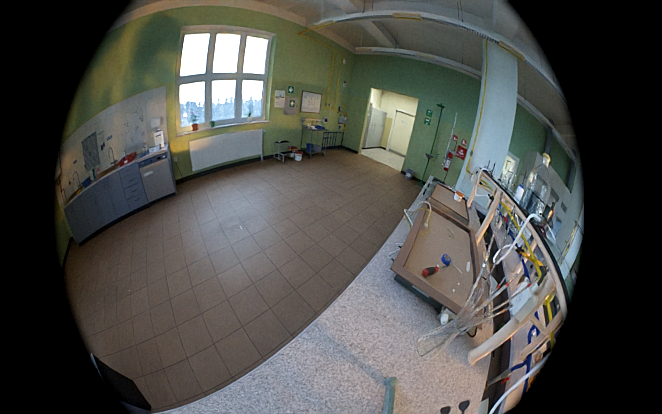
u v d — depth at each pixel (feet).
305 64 11.864
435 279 1.865
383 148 26.374
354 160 17.117
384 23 7.668
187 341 2.602
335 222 7.913
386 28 8.339
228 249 5.580
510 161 11.824
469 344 1.098
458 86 9.024
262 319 3.841
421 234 2.671
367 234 7.482
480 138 4.790
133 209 5.249
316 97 14.590
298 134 15.292
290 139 14.877
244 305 4.047
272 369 1.056
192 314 3.280
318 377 1.055
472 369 0.786
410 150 15.007
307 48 11.038
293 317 4.067
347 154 18.750
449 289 1.715
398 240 2.785
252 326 3.608
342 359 1.216
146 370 1.158
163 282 3.620
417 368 1.058
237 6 5.244
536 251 1.653
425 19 3.589
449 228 3.009
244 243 5.985
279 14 7.561
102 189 3.020
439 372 0.943
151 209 6.193
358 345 1.341
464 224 3.090
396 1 4.471
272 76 10.516
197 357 2.391
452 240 2.663
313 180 11.438
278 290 4.692
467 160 6.068
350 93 17.607
